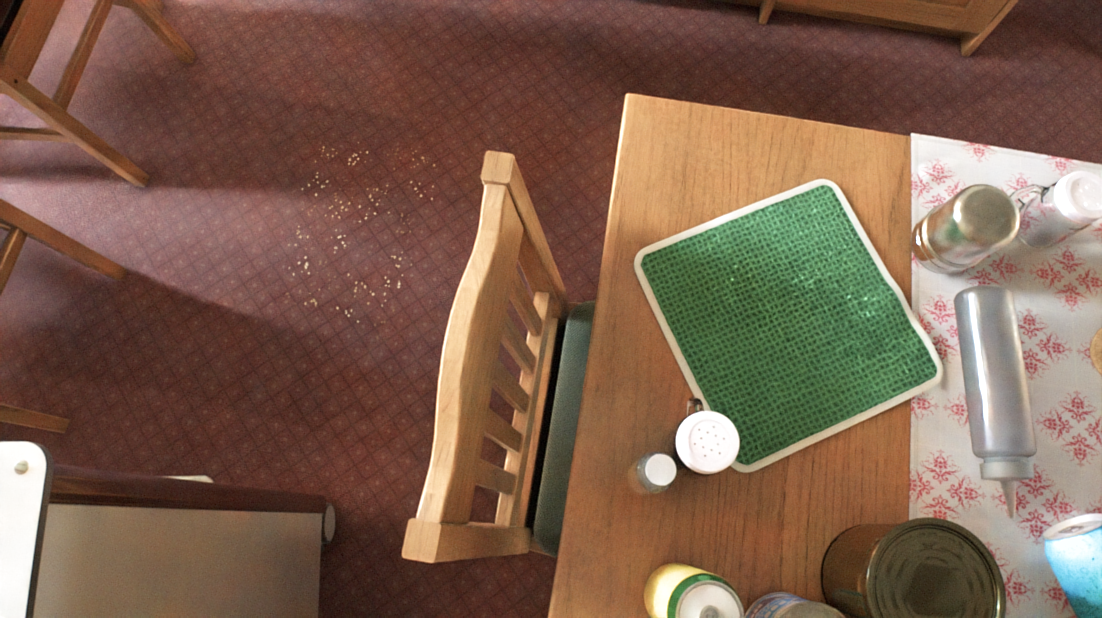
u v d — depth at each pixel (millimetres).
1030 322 716
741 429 682
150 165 1597
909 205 757
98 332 1477
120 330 1479
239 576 921
